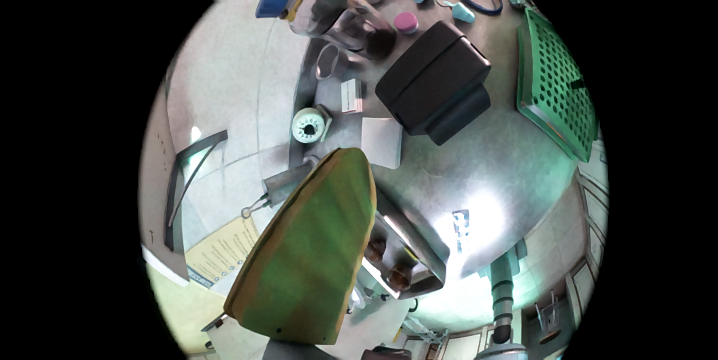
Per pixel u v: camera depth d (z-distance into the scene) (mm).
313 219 75
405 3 98
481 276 873
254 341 371
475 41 85
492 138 137
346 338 699
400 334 2468
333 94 264
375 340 748
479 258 203
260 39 94
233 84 114
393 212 265
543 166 88
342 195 104
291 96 258
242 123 188
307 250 68
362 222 136
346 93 224
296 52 179
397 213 270
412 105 108
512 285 408
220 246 258
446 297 1352
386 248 341
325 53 198
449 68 75
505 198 148
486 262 195
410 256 304
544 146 78
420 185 234
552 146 66
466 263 224
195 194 129
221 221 242
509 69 74
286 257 54
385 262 365
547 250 455
